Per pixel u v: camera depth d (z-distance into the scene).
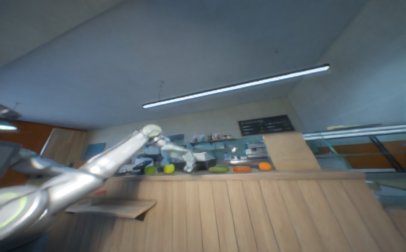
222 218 0.641
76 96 2.525
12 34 1.123
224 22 1.299
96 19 1.195
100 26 1.258
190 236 0.649
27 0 0.902
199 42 1.509
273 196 0.615
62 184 0.217
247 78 2.303
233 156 2.762
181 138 7.840
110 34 1.344
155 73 2.003
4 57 1.349
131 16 1.189
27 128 3.675
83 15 1.016
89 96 2.558
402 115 1.152
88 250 0.781
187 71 2.006
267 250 0.541
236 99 3.163
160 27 1.306
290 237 0.536
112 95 2.579
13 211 0.166
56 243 0.873
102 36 1.359
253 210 0.616
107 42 1.431
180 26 1.310
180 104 3.238
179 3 1.114
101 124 4.484
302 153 0.729
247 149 2.634
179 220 0.697
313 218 0.540
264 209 0.605
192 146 3.314
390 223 0.472
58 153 1.695
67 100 2.658
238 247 0.573
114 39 1.401
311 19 1.328
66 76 1.936
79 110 3.192
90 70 1.844
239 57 1.786
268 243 0.549
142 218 0.751
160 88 2.440
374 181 0.756
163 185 0.816
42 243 1.221
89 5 0.954
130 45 1.487
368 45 1.275
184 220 0.690
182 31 1.363
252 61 1.882
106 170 0.265
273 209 0.594
